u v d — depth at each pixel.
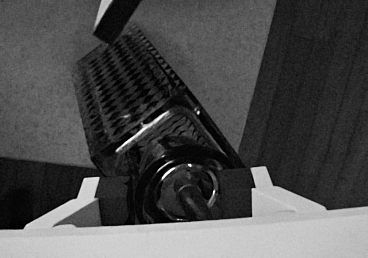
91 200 0.160
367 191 1.384
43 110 0.303
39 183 1.177
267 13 0.316
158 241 0.120
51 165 1.171
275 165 1.295
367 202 1.395
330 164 1.331
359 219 0.121
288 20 1.197
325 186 1.347
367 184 1.377
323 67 1.249
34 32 0.290
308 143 1.299
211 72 0.319
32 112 0.302
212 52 0.316
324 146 1.312
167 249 0.117
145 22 0.302
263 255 0.112
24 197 1.133
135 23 0.301
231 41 0.316
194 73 0.317
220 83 0.322
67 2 0.290
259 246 0.115
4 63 0.291
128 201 0.166
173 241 0.119
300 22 1.205
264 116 1.251
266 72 1.221
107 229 0.127
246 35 0.317
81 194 0.164
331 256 0.109
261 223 0.124
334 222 0.121
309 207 0.144
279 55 1.216
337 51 1.247
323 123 1.293
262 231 0.120
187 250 0.116
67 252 0.118
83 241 0.122
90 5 0.293
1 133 0.302
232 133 0.333
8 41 0.289
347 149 1.330
